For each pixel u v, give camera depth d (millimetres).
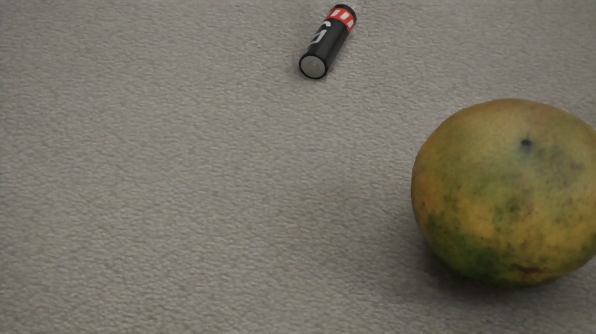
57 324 571
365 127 687
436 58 736
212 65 716
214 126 678
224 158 660
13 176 638
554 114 591
